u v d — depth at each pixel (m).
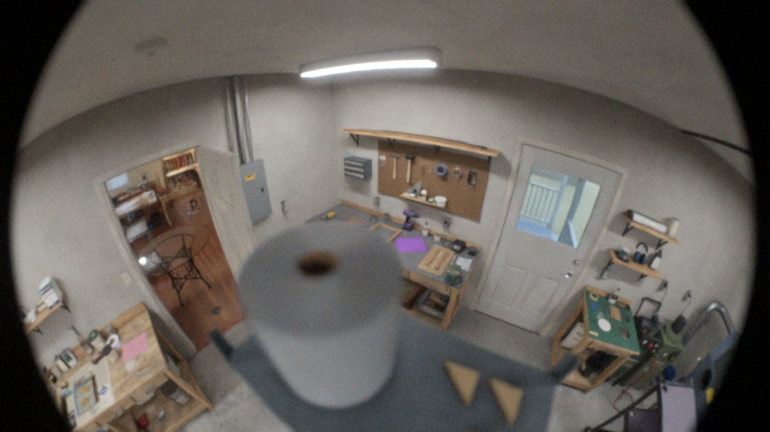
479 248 2.339
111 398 0.574
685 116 0.491
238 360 0.489
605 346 1.253
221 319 2.378
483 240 2.314
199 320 2.292
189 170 6.034
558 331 2.128
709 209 0.703
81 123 0.611
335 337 0.288
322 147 2.810
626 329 1.265
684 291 1.018
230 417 1.402
